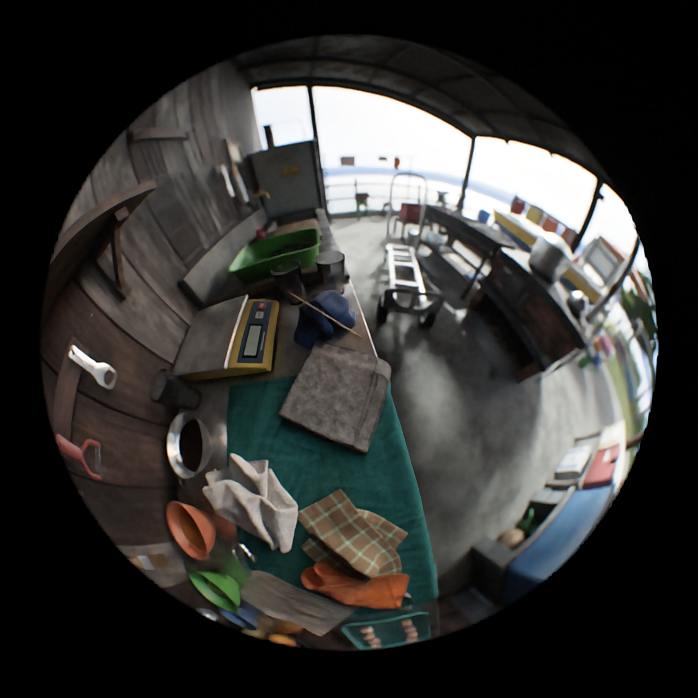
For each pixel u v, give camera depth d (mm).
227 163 433
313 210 1146
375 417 263
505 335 1191
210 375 293
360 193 2699
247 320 352
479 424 862
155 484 106
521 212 1664
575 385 738
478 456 738
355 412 267
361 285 1750
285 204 1074
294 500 185
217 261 488
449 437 855
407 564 99
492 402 930
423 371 1142
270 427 263
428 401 1013
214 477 190
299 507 180
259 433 256
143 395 175
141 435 135
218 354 280
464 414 923
